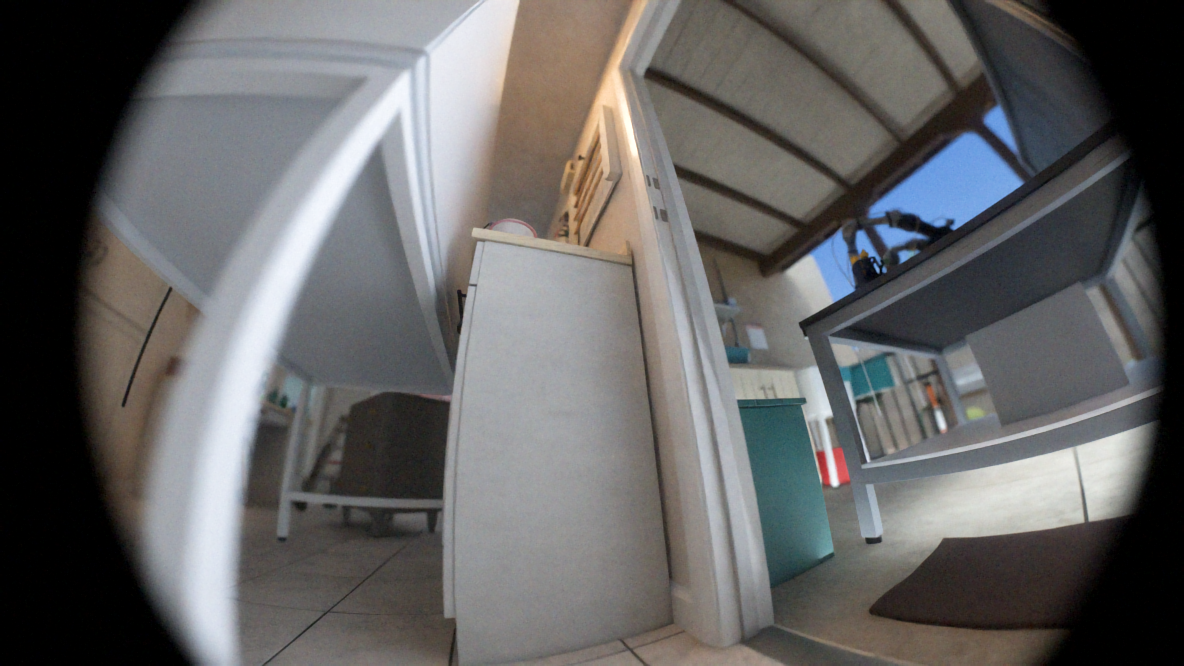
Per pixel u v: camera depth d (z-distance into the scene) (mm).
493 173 2156
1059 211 445
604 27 1349
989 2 379
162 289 1009
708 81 1820
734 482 520
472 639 375
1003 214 475
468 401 549
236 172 319
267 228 154
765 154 2337
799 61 1634
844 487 1692
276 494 1600
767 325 3033
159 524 69
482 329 620
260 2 221
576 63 1520
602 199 1225
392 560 892
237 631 260
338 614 440
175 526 73
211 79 178
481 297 650
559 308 715
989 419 986
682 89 1767
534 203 2474
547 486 537
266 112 264
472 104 628
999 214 484
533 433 570
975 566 360
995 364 679
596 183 1233
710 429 564
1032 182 401
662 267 716
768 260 3328
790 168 2448
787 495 707
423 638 421
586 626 446
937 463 579
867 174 2257
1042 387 546
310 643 313
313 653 290
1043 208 392
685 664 359
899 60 1485
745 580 442
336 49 239
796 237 2984
